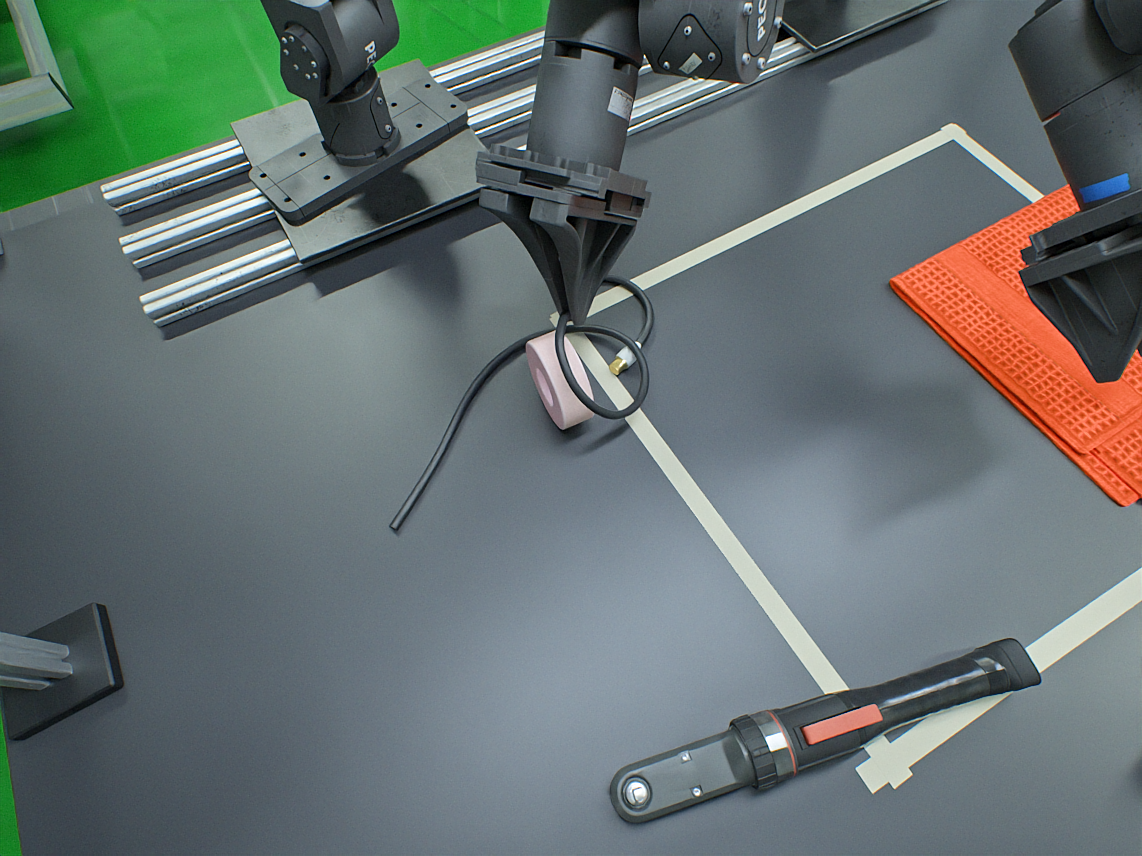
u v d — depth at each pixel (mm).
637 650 411
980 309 522
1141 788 376
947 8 721
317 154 572
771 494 460
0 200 1805
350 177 559
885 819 369
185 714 397
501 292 546
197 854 364
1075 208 570
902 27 707
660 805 349
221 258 565
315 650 413
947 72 672
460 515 454
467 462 473
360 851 364
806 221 580
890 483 463
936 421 485
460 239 573
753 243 568
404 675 406
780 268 555
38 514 458
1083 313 378
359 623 421
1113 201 331
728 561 437
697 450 476
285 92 2013
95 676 397
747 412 490
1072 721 391
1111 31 303
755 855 361
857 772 379
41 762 386
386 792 377
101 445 482
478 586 431
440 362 514
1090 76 326
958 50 688
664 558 439
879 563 436
